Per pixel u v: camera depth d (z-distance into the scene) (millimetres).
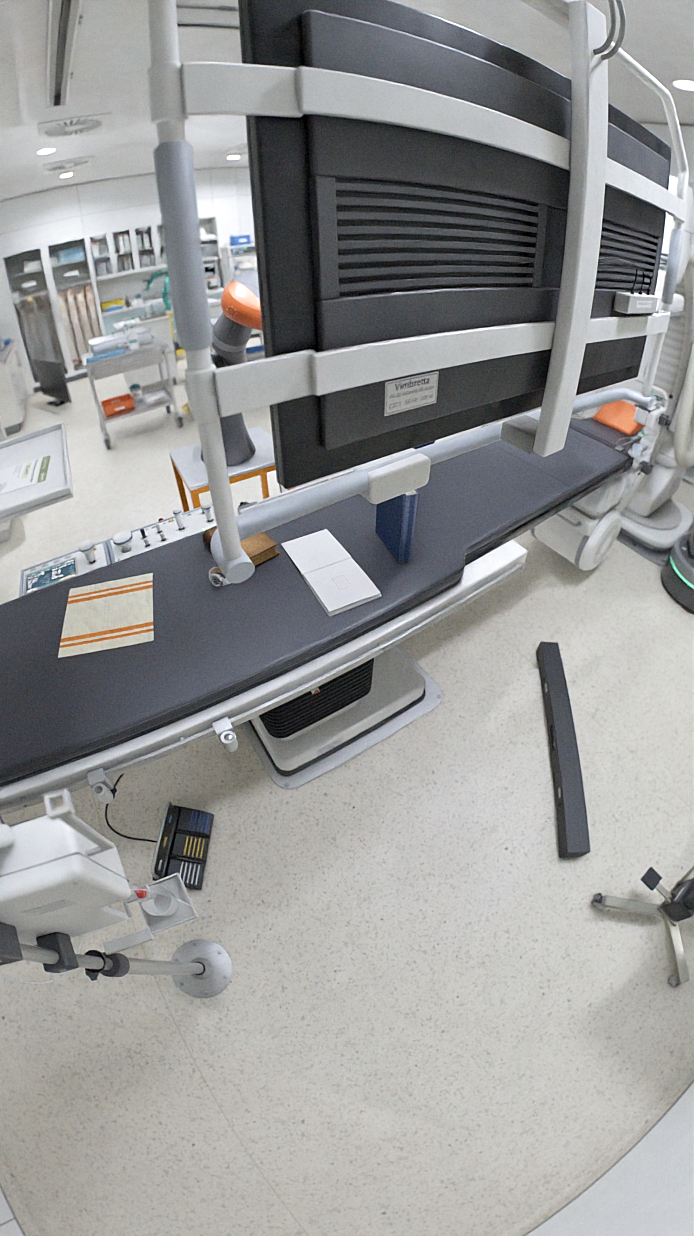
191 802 1495
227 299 1289
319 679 1068
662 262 1382
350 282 604
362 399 700
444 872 1228
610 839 1199
